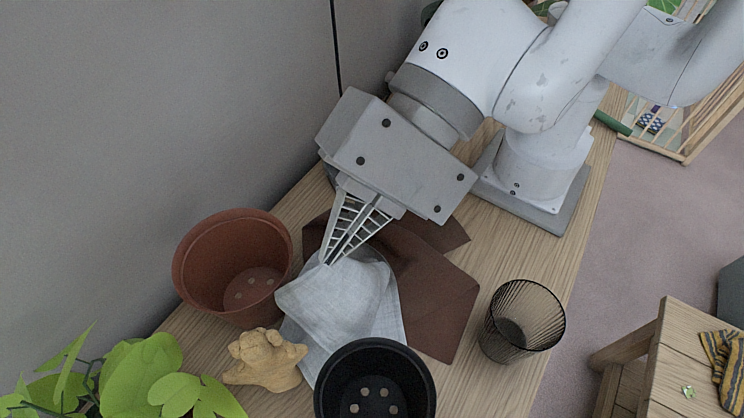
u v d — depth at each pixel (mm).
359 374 401
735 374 735
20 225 274
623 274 1432
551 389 1178
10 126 241
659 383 768
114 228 354
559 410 1139
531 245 517
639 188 1710
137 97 315
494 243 519
